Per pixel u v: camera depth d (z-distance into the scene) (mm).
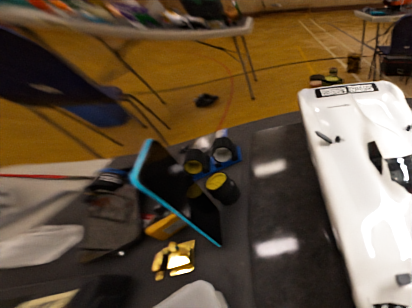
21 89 1102
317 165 216
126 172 367
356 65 2287
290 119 449
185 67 3162
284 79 2357
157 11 1374
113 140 1627
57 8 1487
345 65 2614
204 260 257
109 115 1849
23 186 360
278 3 6633
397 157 187
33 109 1231
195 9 1539
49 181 368
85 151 1639
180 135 1750
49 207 327
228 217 299
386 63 2225
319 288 232
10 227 305
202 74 2857
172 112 2079
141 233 268
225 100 2125
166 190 167
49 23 1296
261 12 6702
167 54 3727
